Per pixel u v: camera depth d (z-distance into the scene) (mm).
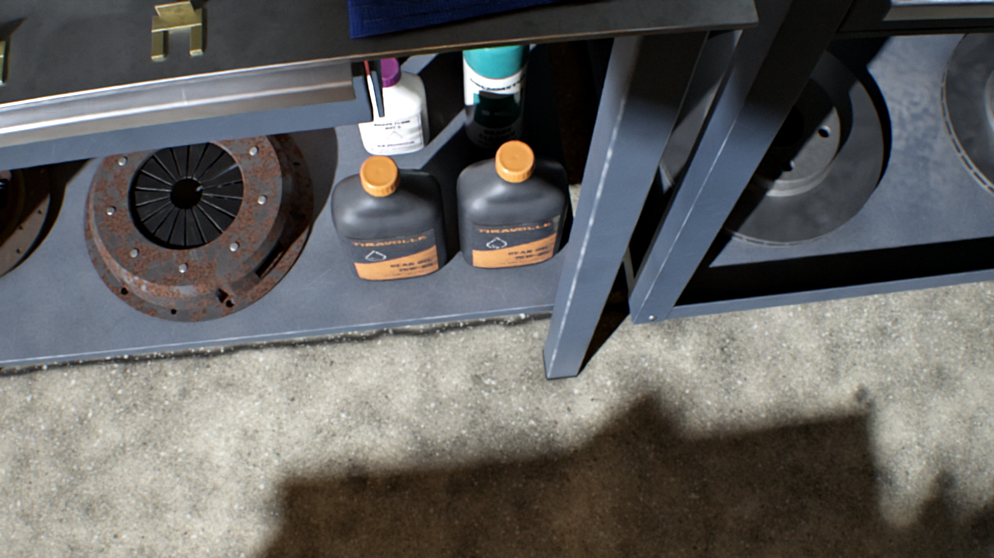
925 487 1285
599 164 715
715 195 833
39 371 1323
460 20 499
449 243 1165
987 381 1325
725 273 1221
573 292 966
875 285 1172
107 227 1120
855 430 1307
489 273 1155
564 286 1012
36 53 495
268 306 1143
